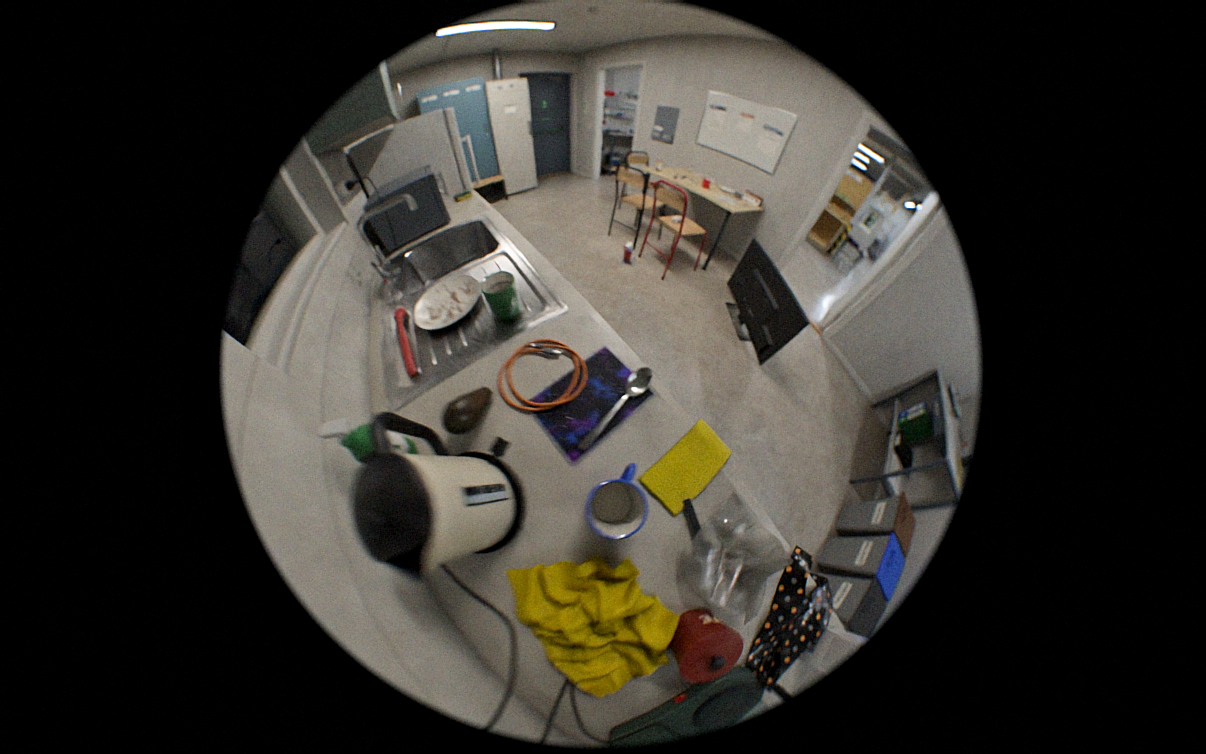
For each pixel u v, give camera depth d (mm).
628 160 2064
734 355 1593
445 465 207
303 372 195
